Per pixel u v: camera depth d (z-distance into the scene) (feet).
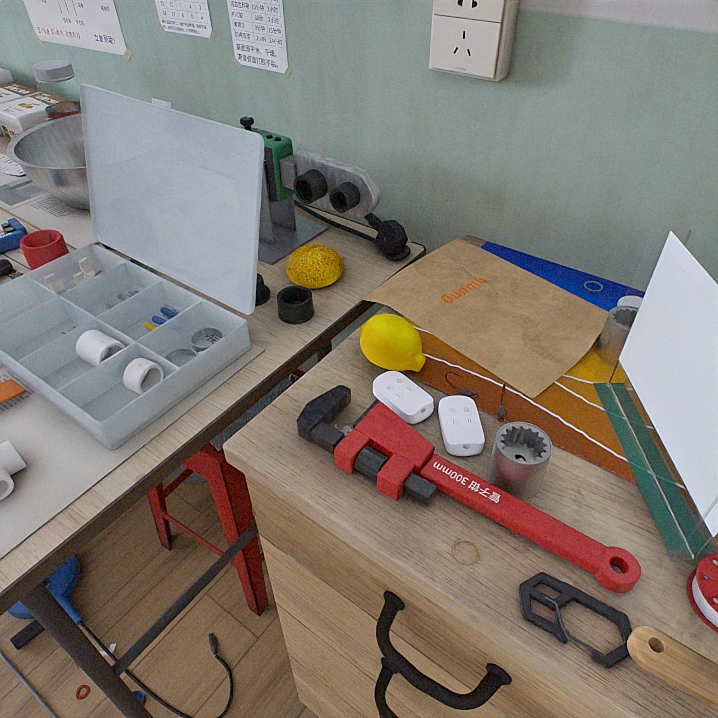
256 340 2.030
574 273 2.199
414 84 2.223
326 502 1.432
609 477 1.479
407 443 1.480
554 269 2.222
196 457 2.929
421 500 1.398
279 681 3.397
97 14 3.141
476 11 1.837
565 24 1.795
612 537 1.349
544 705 1.347
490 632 1.225
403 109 2.313
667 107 1.752
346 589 1.718
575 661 1.142
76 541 1.460
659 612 1.214
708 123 1.710
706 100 1.682
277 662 3.477
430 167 2.388
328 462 1.527
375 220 2.457
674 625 1.193
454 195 2.392
